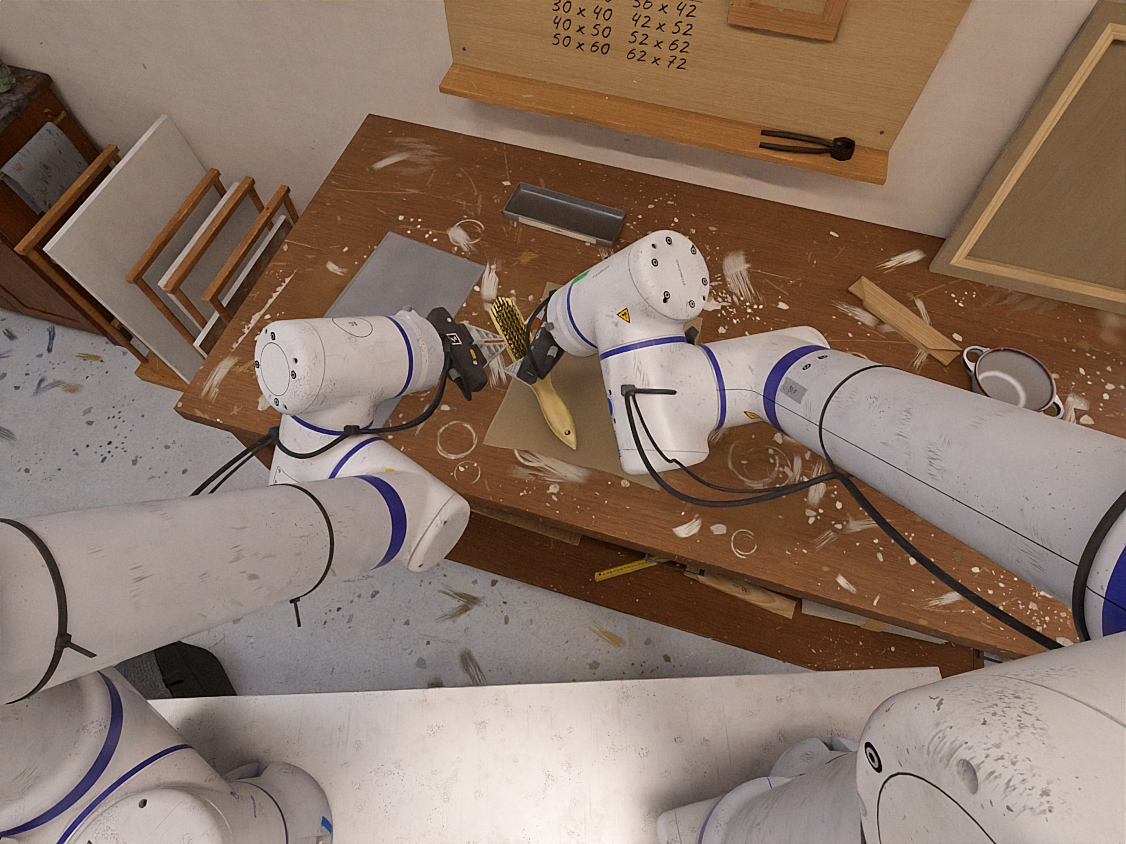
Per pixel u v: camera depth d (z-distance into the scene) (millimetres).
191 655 1632
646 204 1419
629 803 884
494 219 1392
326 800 875
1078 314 1294
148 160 1701
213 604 432
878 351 1246
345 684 1772
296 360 640
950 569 1050
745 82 1203
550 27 1220
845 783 326
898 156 1261
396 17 1316
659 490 1107
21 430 2117
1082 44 989
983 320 1284
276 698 939
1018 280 1297
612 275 682
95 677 655
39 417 2140
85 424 2130
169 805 634
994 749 165
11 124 1716
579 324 745
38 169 1745
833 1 1029
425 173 1454
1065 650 207
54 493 2017
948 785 178
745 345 708
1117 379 1223
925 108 1168
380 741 915
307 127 1655
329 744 912
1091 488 330
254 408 1171
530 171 1462
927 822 192
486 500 1101
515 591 1895
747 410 699
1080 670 187
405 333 743
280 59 1492
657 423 679
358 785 890
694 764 907
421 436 1149
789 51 1132
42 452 2082
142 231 1732
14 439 2102
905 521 1087
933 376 1221
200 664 1643
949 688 195
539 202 1413
